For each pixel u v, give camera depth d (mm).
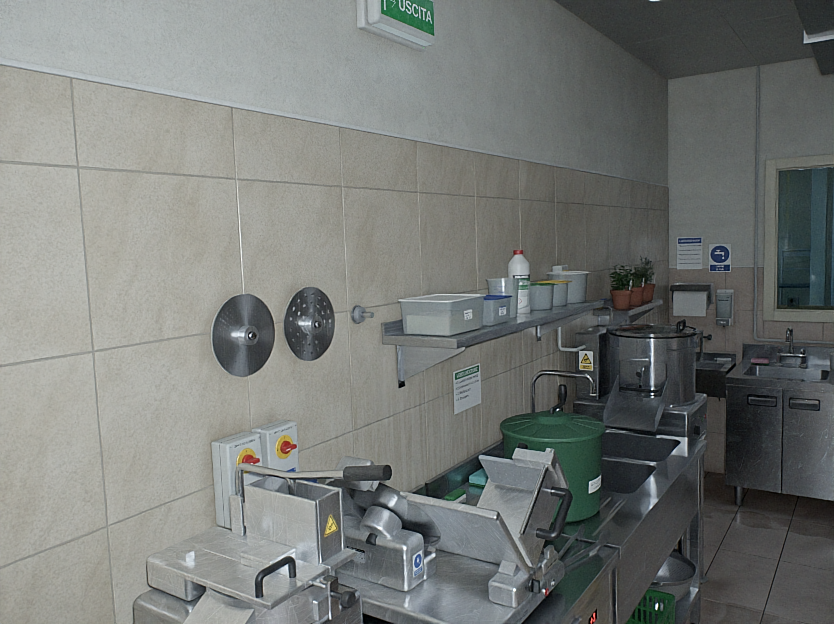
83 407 1402
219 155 1674
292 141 1880
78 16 1381
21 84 1286
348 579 1800
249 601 1171
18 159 1284
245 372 1717
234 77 1717
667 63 4660
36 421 1324
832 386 4154
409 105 2354
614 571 2127
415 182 2381
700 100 5051
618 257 4257
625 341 3361
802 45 4327
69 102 1362
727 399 4508
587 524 2259
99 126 1416
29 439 1313
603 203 4002
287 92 1871
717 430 5208
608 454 3341
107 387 1444
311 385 1967
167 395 1567
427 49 2438
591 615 1947
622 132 4288
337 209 2042
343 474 1251
